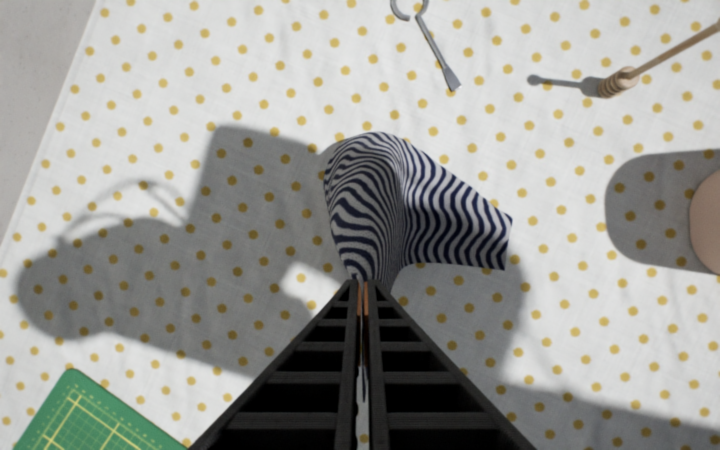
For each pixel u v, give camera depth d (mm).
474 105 303
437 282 309
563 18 297
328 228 311
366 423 315
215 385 320
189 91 313
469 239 304
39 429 326
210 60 311
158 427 323
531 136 302
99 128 318
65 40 372
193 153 315
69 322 324
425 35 303
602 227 301
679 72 295
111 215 320
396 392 58
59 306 324
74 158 319
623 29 296
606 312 303
